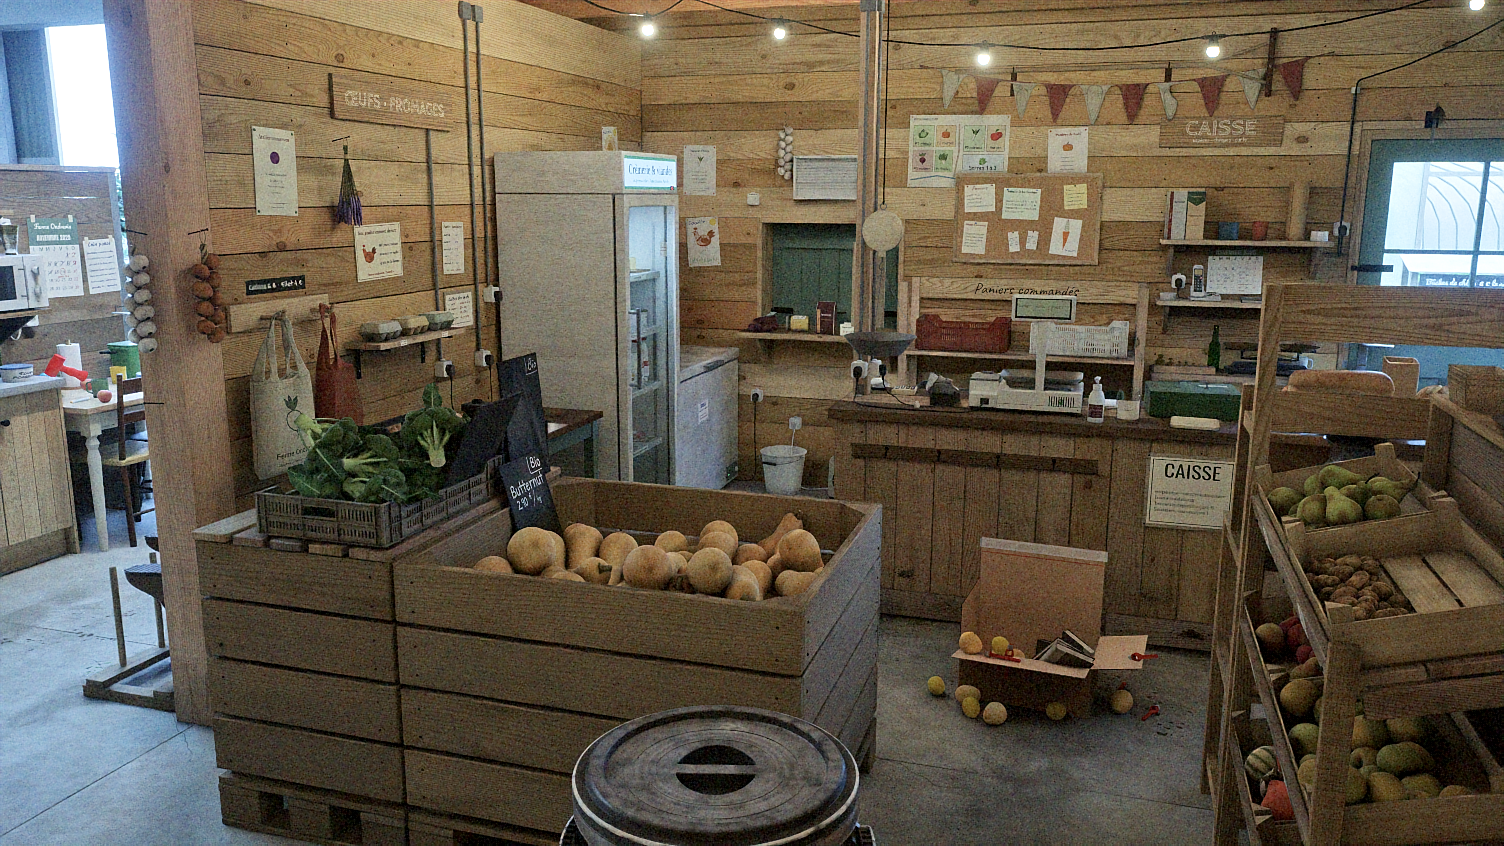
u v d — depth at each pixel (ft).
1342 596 6.285
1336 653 5.760
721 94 22.060
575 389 17.478
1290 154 19.206
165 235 11.492
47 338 19.835
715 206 22.517
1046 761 11.862
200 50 11.730
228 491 12.497
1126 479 14.609
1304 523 7.700
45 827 10.582
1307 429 9.010
